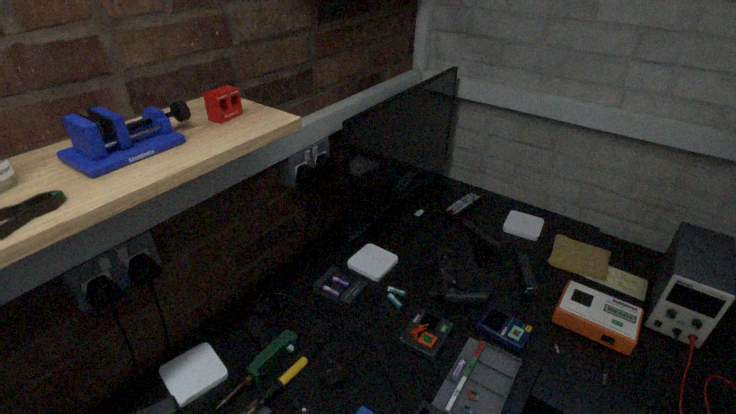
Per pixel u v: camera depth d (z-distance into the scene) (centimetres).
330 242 124.4
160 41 70.3
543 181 137.1
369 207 111.1
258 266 111.0
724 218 112.3
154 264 75.6
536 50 120.3
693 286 88.8
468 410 80.8
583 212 134.0
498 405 82.8
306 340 95.2
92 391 82.4
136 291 82.9
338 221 136.2
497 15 122.1
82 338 76.8
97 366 81.4
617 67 110.7
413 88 109.1
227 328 97.6
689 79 103.2
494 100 130.0
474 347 94.1
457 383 86.1
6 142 57.8
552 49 117.9
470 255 104.6
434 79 116.6
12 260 43.7
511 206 142.1
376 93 121.6
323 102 109.9
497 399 83.9
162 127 61.2
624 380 88.2
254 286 112.5
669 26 100.9
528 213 138.8
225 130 67.2
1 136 57.1
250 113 73.3
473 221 134.5
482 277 101.5
